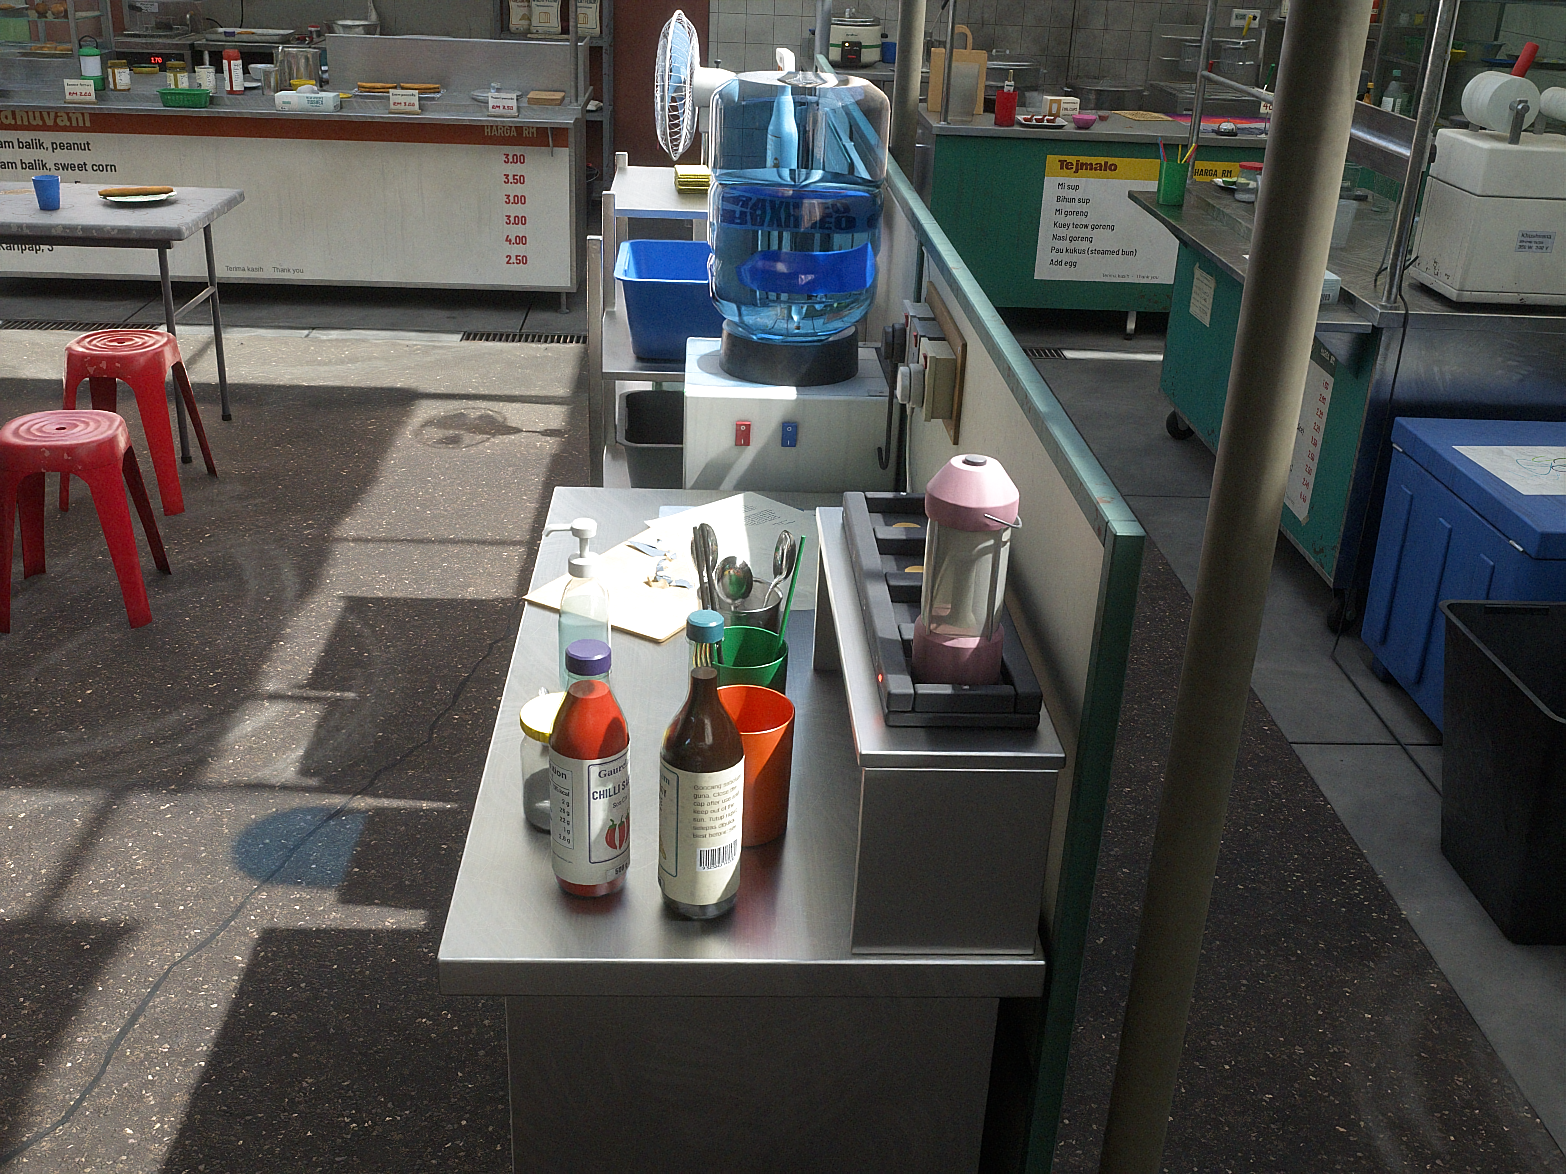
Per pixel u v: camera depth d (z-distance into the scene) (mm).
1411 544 3502
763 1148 1444
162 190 4658
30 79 6139
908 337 2090
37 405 5171
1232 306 4615
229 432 5005
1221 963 2711
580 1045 1384
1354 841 3094
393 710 3401
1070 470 1313
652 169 3424
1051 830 1386
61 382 5407
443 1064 2398
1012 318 6786
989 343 1690
